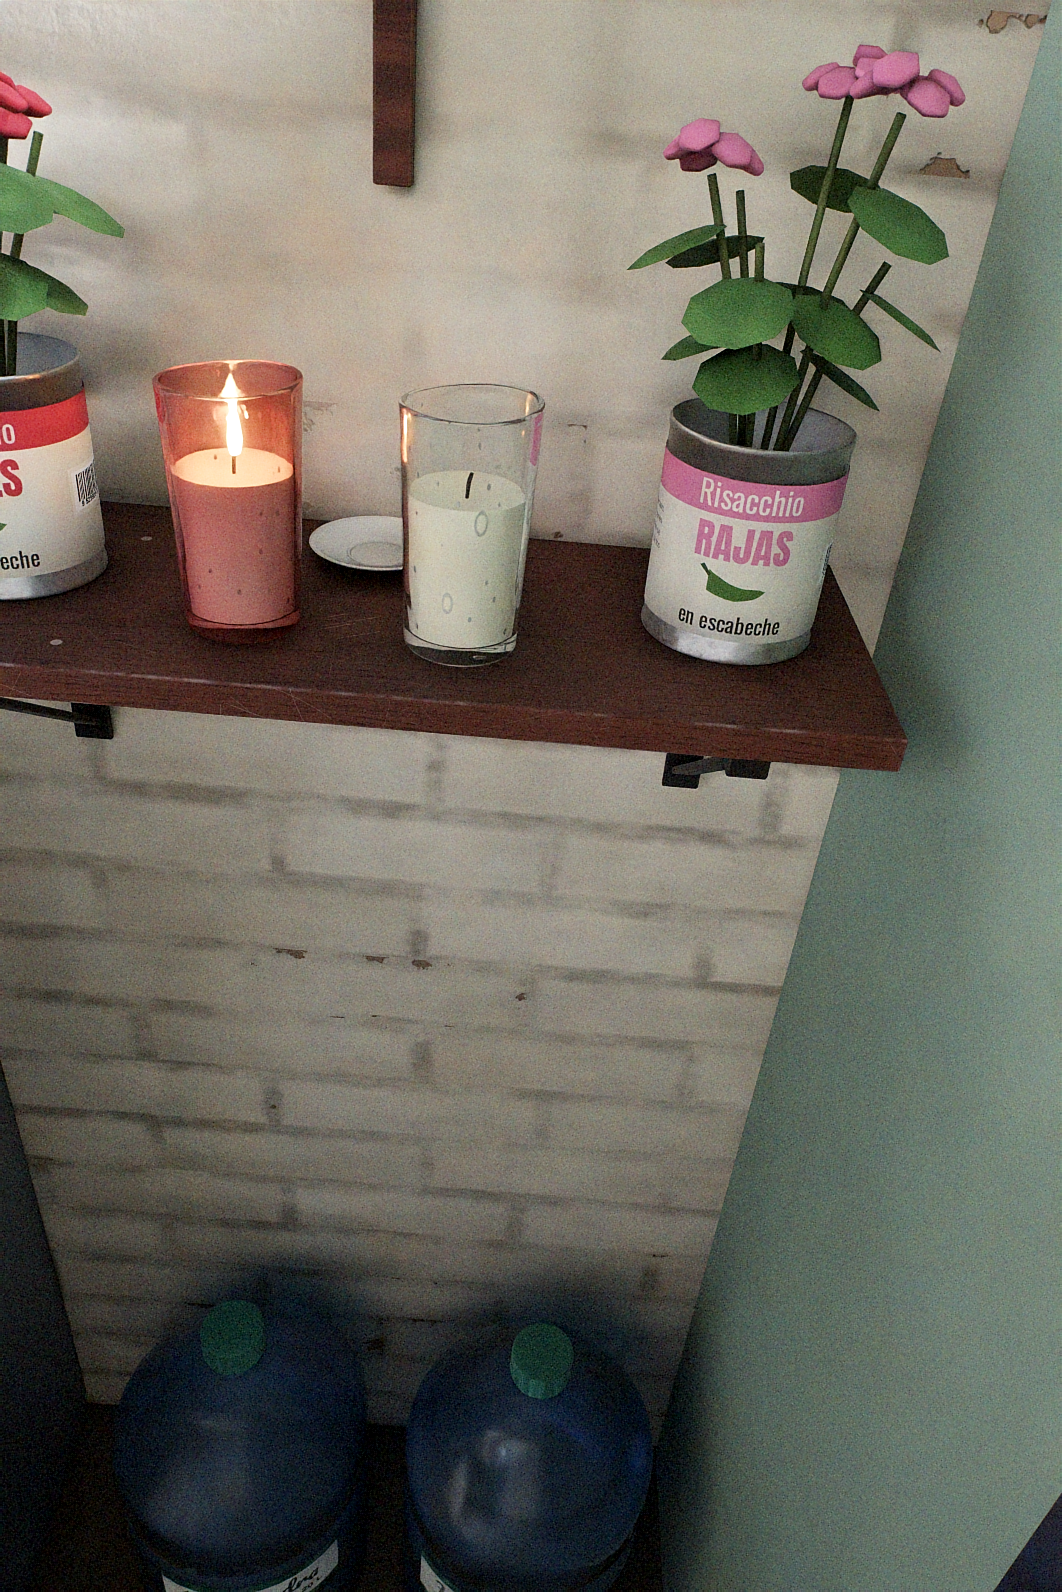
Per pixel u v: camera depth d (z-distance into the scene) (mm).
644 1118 1200
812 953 991
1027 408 642
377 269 754
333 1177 1269
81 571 714
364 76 689
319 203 728
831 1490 822
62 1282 1407
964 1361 621
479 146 711
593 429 808
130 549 770
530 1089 1186
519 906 1051
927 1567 646
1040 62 664
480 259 744
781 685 682
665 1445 1500
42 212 579
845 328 612
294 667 655
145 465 828
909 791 782
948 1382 639
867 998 834
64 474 676
